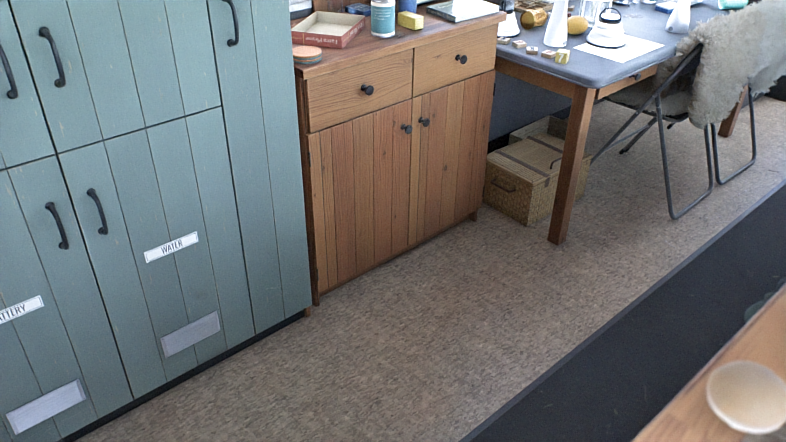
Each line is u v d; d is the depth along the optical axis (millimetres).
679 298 2371
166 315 1823
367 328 2229
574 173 2467
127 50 1433
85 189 1504
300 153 1990
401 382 2028
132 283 1701
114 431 1861
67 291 1585
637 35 2556
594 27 2446
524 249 2623
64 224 1506
